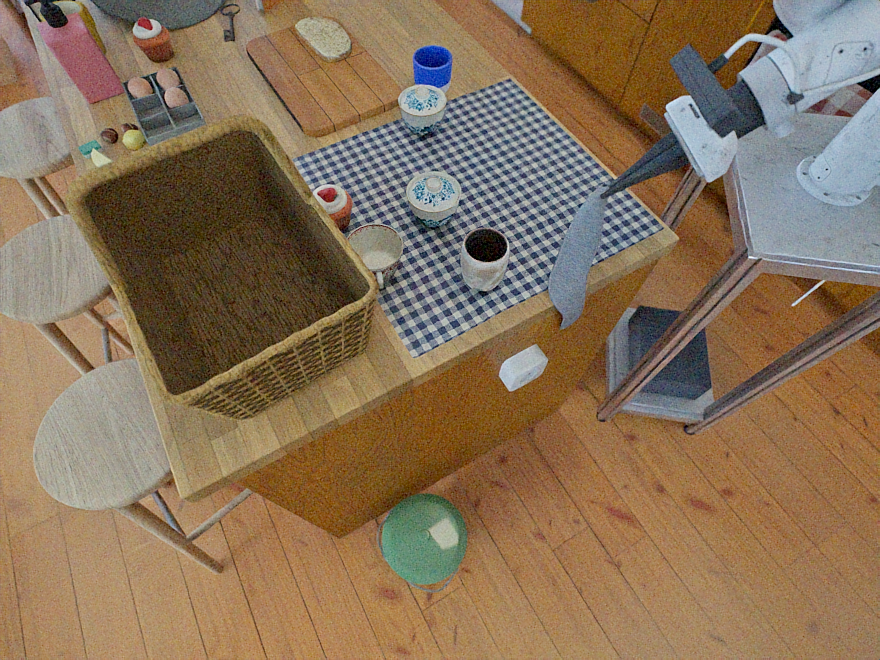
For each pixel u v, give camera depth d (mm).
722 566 1420
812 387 1690
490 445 1500
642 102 2107
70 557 1423
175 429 684
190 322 755
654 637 1336
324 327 574
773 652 1322
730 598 1381
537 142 964
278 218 856
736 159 918
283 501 878
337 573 1406
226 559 1422
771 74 518
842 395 1677
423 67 961
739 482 1535
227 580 1396
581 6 2165
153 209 748
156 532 1081
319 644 1323
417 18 1168
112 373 996
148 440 932
